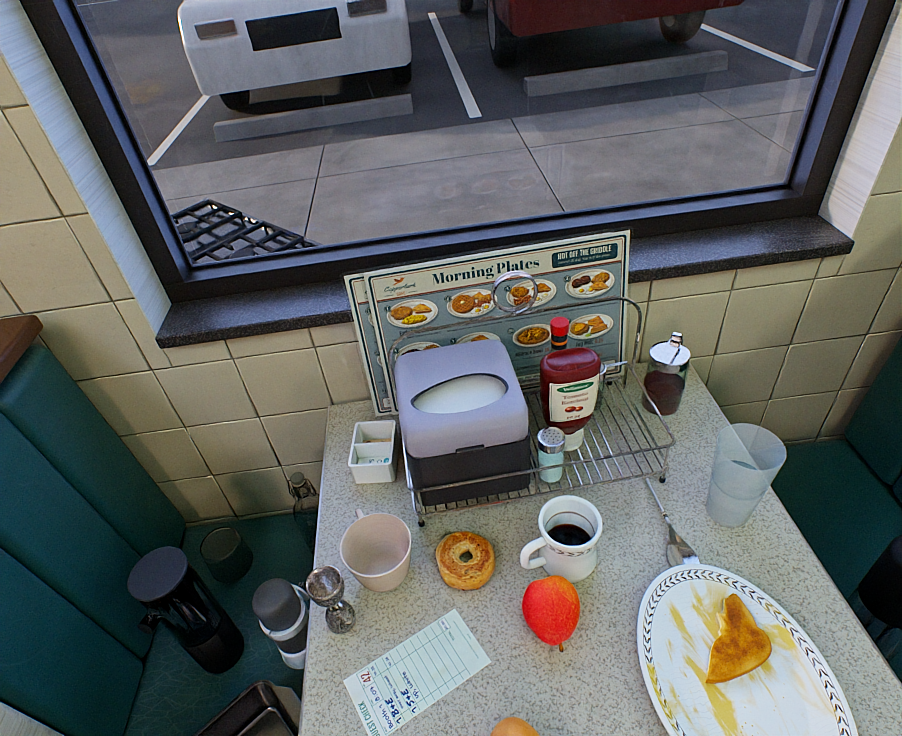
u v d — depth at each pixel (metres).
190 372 1.065
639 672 0.691
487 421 0.761
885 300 1.087
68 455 0.948
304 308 1.007
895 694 0.647
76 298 0.944
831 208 1.024
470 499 0.912
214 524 1.292
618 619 0.742
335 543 0.877
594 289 0.931
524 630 0.745
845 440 1.356
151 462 1.214
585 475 0.922
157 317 1.014
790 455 1.254
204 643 0.951
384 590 0.789
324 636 0.768
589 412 0.868
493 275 0.899
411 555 0.847
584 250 0.895
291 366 1.076
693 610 0.729
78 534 0.938
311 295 1.037
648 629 0.708
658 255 1.010
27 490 0.850
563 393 0.826
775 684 0.656
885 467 1.154
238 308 1.032
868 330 1.136
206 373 1.070
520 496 0.862
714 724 0.633
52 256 0.893
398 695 0.701
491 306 0.926
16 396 0.863
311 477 1.287
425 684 0.708
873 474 1.198
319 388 1.117
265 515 1.364
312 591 0.727
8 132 0.771
